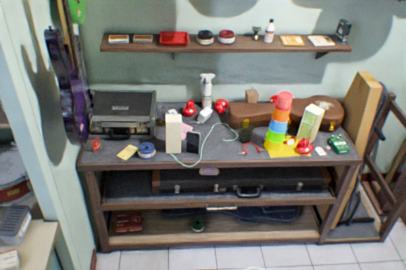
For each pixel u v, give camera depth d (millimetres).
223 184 2105
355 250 2427
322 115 1929
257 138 2038
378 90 1870
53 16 1534
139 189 2142
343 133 2101
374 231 2474
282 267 2313
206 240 2333
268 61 2153
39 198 1478
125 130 1959
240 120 2042
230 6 1929
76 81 1369
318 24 2028
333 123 2051
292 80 2250
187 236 2343
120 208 2060
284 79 2241
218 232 2375
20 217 1476
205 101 2197
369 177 2875
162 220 2431
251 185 2126
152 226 2392
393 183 2915
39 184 1427
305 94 2324
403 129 2574
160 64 2117
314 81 2266
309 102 2146
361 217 2563
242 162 1887
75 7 1475
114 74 2139
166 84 2205
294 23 2015
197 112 2209
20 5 1189
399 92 2365
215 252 2377
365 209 2619
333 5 1965
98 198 1999
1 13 1050
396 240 2497
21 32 1197
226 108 2253
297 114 2056
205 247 2401
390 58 2198
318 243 2427
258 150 1942
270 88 2276
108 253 2338
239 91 2274
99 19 1927
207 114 2095
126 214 2398
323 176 2145
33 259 1421
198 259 2332
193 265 2299
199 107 2250
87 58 2064
